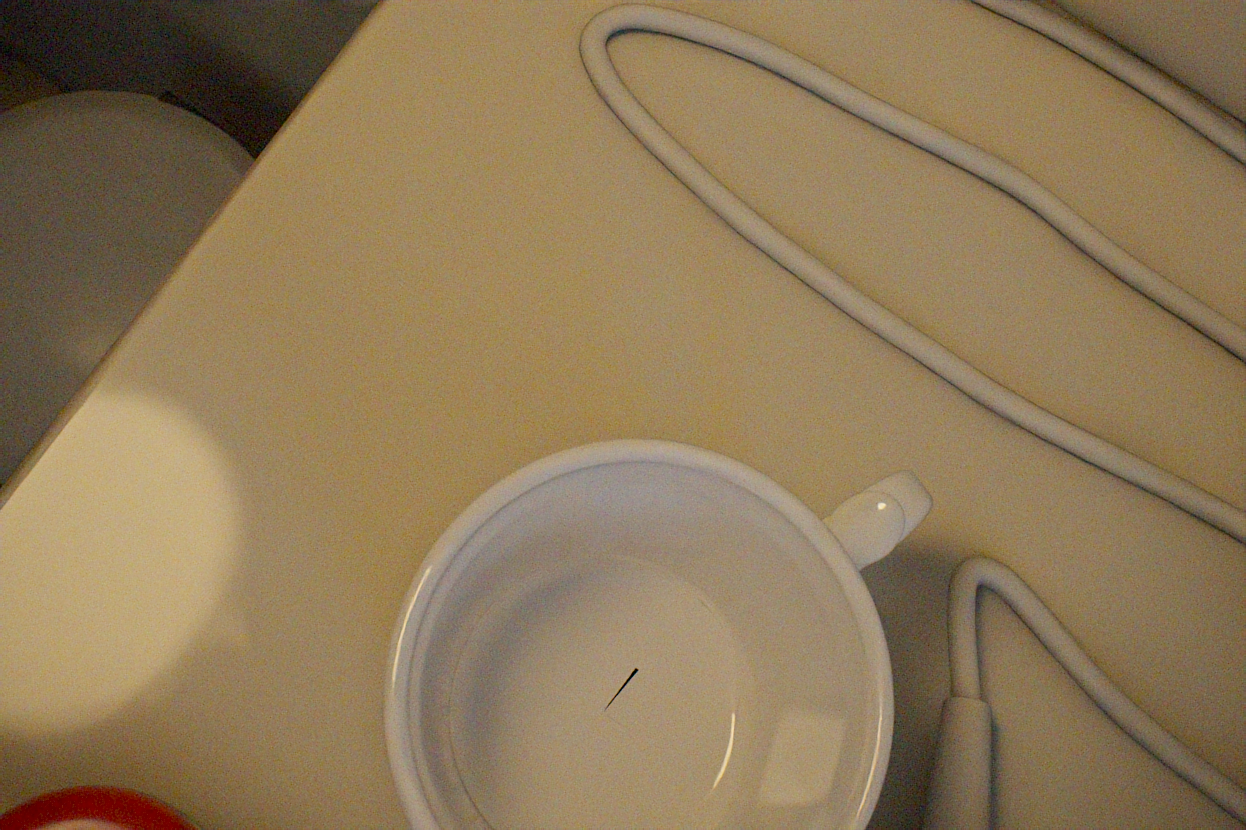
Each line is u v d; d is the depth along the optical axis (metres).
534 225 0.426
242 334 0.410
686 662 0.394
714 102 0.440
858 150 0.441
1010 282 0.436
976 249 0.437
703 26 0.440
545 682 0.389
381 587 0.396
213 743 0.382
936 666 0.406
